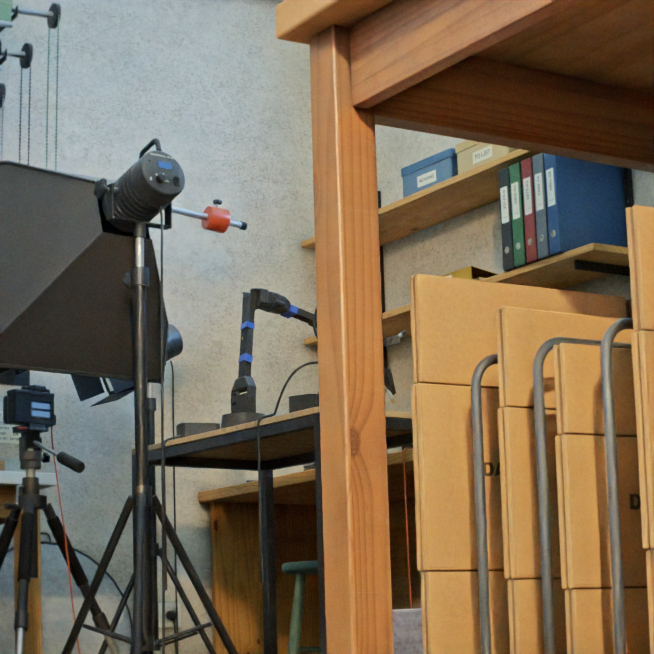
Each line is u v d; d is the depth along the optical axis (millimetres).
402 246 6003
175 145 5896
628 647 1464
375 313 1701
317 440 4031
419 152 5952
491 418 1664
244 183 6022
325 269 1712
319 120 1744
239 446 4651
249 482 5401
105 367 3763
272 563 4962
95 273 3591
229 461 4936
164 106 5900
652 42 1811
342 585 1641
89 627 3460
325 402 1693
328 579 1664
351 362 1675
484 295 1687
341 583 1643
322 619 3952
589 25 1758
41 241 3580
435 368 1639
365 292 1699
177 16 5992
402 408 5928
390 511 5855
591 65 1883
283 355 5985
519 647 1509
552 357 1587
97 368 3753
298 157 6166
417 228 5854
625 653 1387
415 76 1641
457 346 1658
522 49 1828
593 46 1822
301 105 6214
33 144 5600
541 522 1487
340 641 1636
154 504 3455
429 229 5865
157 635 5193
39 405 4063
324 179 1727
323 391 1698
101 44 5806
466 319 1669
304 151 6185
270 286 6006
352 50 1737
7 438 5369
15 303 3551
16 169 3659
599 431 1488
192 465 4858
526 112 1871
